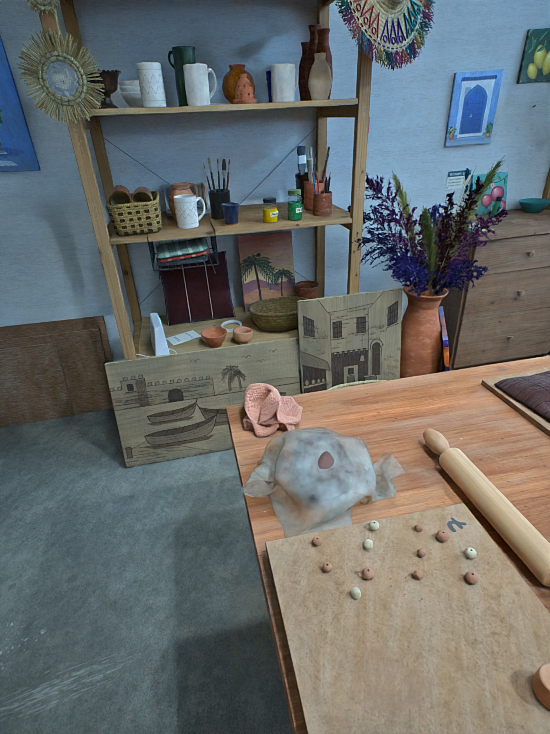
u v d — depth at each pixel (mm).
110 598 1472
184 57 1692
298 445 820
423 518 711
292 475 845
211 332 2026
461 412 995
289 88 1572
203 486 1885
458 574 626
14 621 1426
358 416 998
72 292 2211
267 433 946
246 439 944
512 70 2170
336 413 1011
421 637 556
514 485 803
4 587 1530
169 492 1865
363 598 601
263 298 2335
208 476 1936
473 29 2054
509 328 2411
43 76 1379
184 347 2009
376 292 1961
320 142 2093
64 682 1267
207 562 1568
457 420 971
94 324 2289
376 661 534
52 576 1554
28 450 2150
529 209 2384
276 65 1539
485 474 828
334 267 2443
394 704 498
